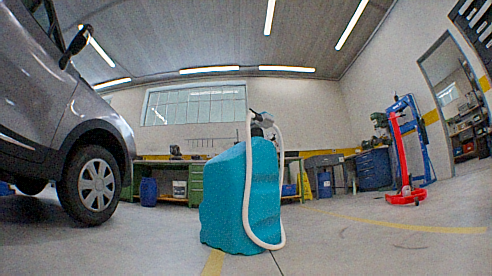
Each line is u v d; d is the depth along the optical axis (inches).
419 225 18.36
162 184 146.14
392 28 73.74
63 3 51.24
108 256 20.39
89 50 109.10
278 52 143.96
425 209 24.24
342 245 25.90
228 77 175.20
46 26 58.90
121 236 33.34
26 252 7.25
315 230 41.10
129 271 17.65
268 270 21.90
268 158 38.87
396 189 73.40
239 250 29.36
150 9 89.49
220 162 37.44
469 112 50.35
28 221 16.45
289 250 29.68
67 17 64.94
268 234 33.18
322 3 85.93
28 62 13.29
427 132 61.46
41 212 26.93
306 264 21.84
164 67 157.66
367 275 12.79
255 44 135.04
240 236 30.19
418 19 44.88
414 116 64.48
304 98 168.64
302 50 138.63
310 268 20.11
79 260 14.80
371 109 123.71
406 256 11.87
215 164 38.49
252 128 41.68
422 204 29.10
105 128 42.67
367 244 22.21
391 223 27.44
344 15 91.22
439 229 11.72
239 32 121.58
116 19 88.74
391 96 95.39
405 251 13.23
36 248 10.15
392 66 87.35
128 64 143.24
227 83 180.58
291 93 170.51
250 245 29.53
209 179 38.98
